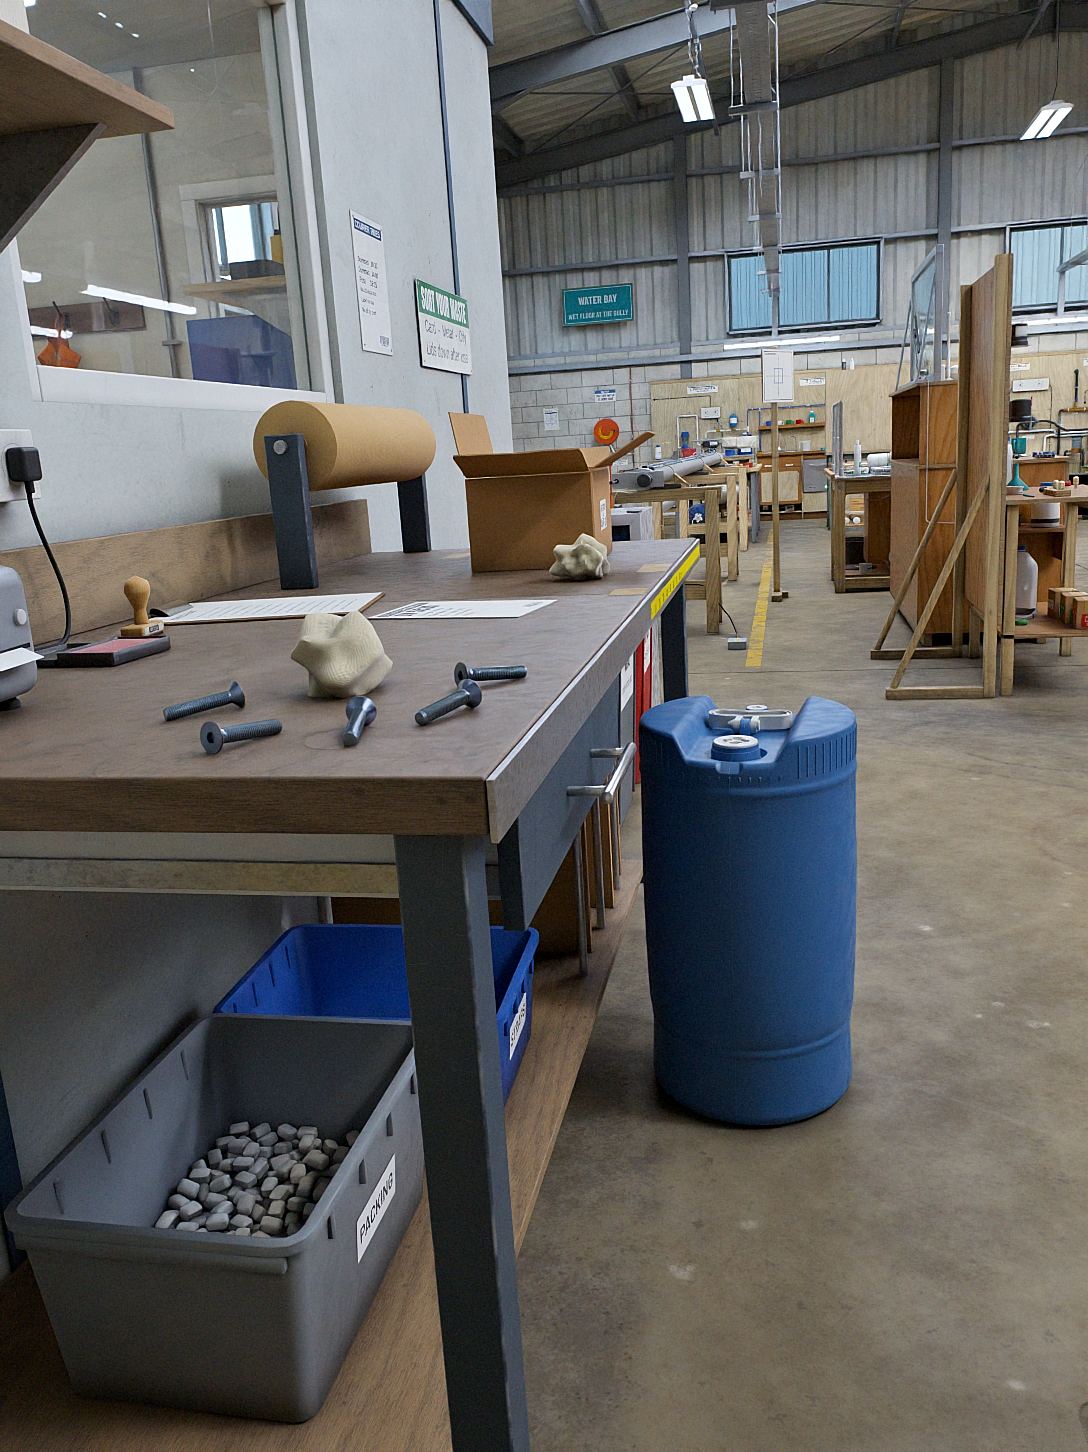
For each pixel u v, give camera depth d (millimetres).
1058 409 15009
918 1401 1325
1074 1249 1552
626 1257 1590
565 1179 1769
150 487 1743
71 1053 1537
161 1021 1757
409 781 731
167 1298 1079
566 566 1742
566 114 14975
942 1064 2023
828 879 1783
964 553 5454
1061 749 3913
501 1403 867
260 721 858
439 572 2031
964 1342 1406
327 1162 1384
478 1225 832
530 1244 1628
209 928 1905
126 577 1620
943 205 14764
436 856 767
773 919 1765
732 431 15894
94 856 934
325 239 2434
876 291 15282
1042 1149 1770
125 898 1665
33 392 1505
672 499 6691
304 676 1103
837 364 15477
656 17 11813
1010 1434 1274
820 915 1787
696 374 15871
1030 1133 1811
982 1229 1602
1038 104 14465
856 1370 1374
